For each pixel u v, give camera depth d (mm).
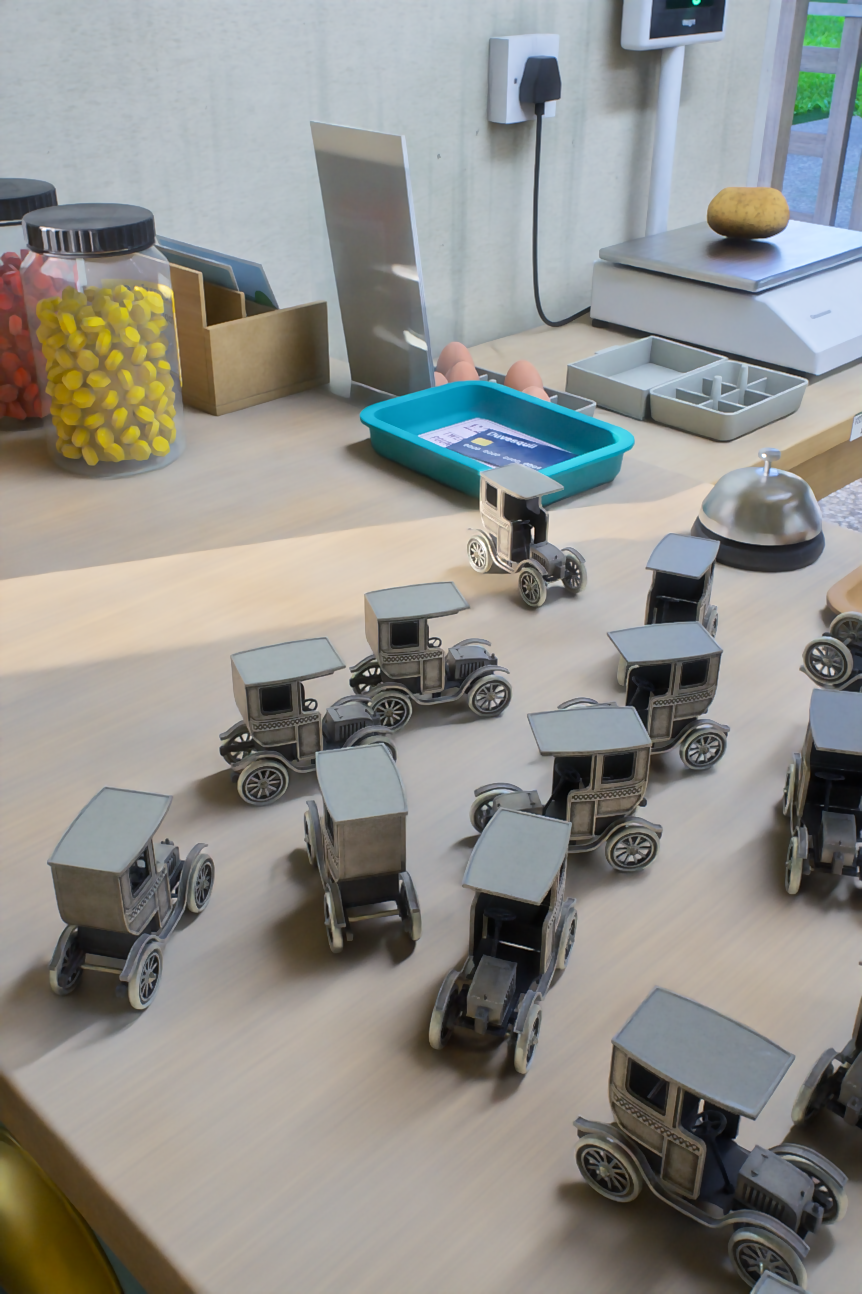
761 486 776
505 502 768
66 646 694
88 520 837
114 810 466
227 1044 452
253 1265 379
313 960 488
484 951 467
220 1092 434
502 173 1517
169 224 1220
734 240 1621
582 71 1553
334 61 1288
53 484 888
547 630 713
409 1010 466
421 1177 405
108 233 824
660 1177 383
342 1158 411
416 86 1376
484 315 1584
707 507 794
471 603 740
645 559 791
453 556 794
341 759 495
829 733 512
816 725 517
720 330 1512
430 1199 399
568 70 1535
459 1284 374
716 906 516
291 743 568
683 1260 381
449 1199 399
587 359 1413
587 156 1615
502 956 465
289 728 560
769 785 587
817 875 533
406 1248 384
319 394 1057
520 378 1326
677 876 532
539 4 1462
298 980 479
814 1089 419
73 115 1114
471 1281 375
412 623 630
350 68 1305
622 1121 386
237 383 1011
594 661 683
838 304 1510
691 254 1555
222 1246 384
